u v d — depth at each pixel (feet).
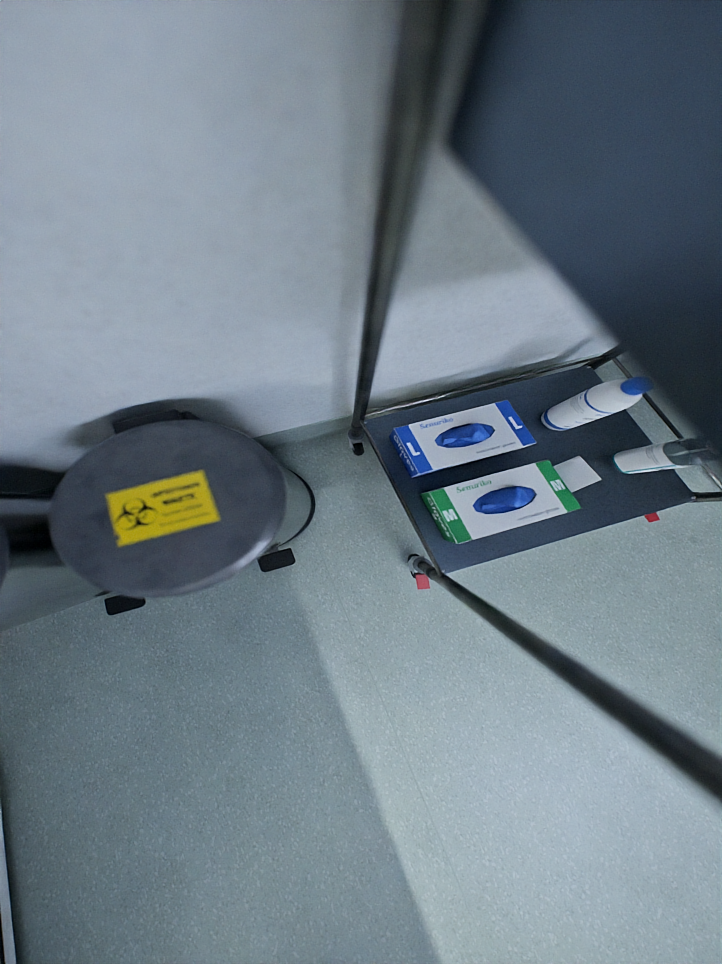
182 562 1.093
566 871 1.866
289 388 1.630
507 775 2.003
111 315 0.861
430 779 1.996
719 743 2.057
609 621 2.274
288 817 1.937
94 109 0.473
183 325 0.973
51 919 1.798
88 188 0.567
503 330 1.626
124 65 0.439
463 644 2.227
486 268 1.091
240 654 2.204
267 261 0.823
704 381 0.295
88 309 0.822
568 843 1.904
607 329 0.357
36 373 1.010
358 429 2.087
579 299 0.379
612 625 2.266
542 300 1.422
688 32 0.219
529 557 2.408
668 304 0.295
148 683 2.150
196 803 1.957
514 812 1.947
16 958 1.750
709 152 0.233
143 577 1.082
